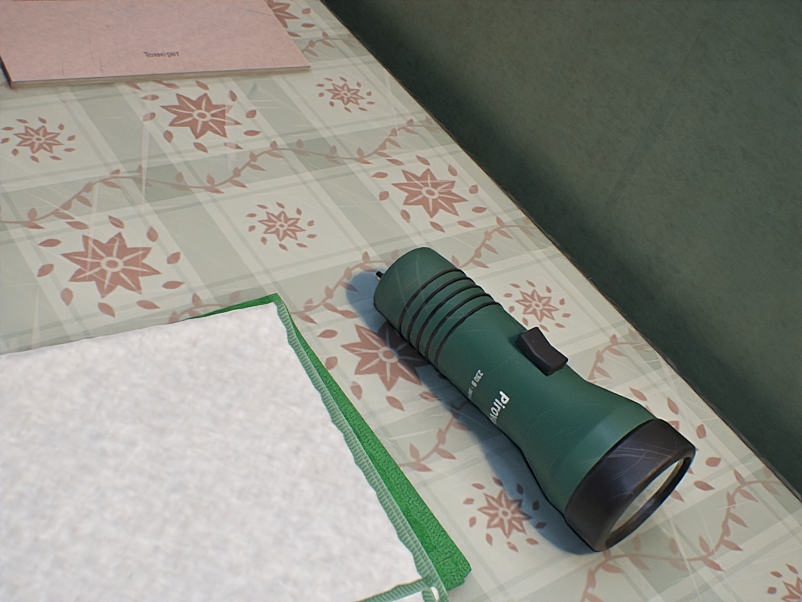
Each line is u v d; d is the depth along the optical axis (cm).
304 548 36.8
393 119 59.9
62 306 43.2
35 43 54.8
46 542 34.3
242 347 42.6
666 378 50.4
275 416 40.6
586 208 56.7
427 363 46.7
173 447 38.3
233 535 36.4
